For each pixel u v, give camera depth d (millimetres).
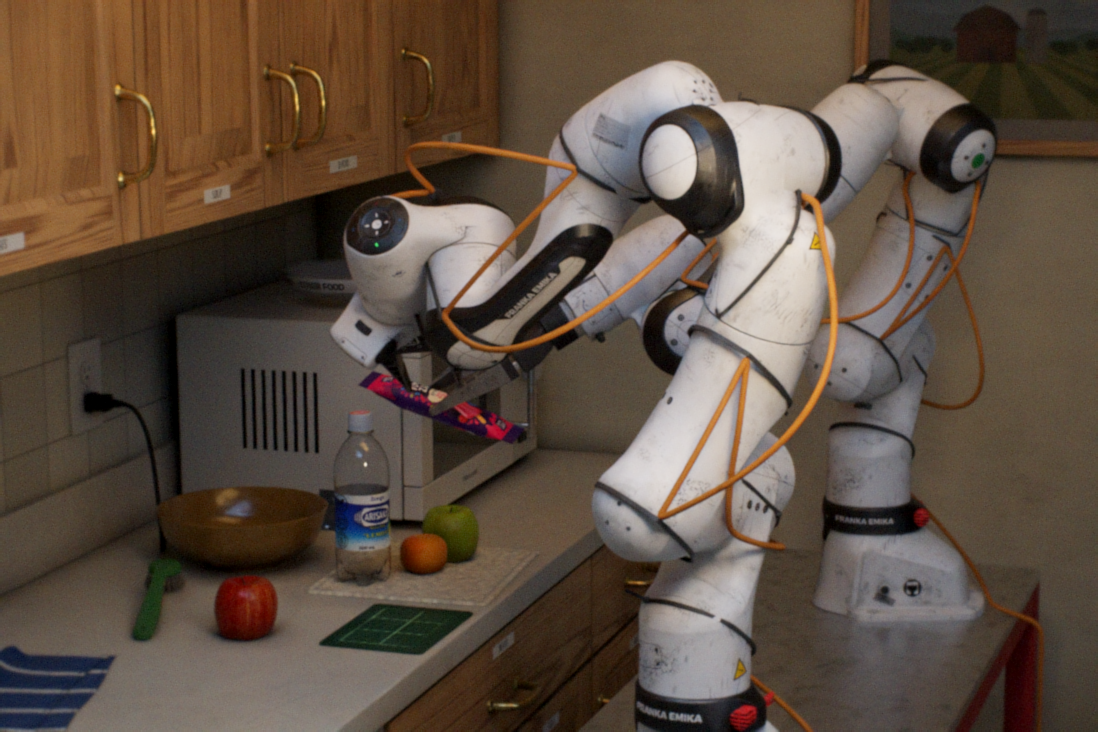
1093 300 3551
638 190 2331
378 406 3327
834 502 3088
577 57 3741
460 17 3602
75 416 3192
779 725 2656
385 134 3342
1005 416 3624
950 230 2965
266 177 2981
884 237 2992
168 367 3451
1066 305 3565
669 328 2734
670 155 2167
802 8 3614
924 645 2948
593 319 2818
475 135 3688
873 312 2799
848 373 2965
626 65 3718
